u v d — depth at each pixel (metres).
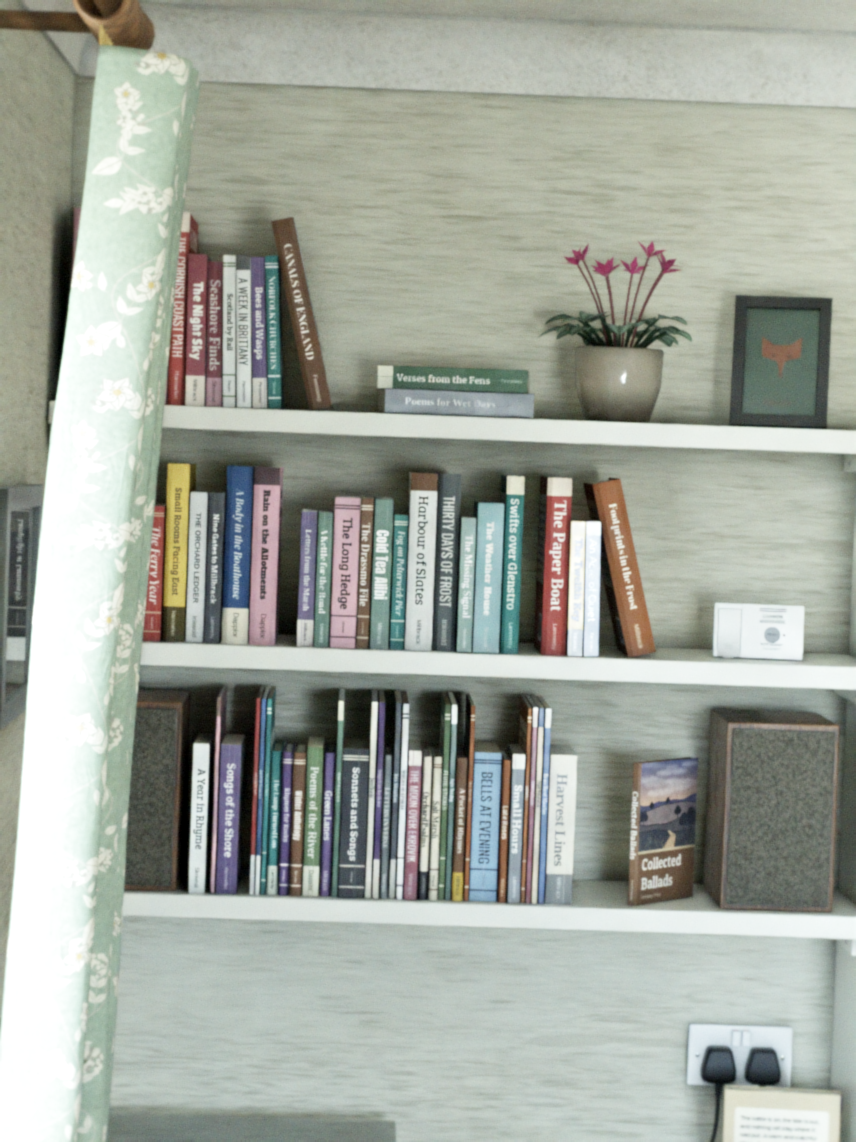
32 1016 2.636
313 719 3.873
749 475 3.874
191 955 3.884
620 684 3.883
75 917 2.627
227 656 3.624
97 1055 2.682
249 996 3.888
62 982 2.629
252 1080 3.894
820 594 3.884
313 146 3.837
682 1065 3.909
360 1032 3.895
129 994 3.884
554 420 3.622
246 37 3.801
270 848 3.663
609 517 3.653
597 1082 3.907
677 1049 3.908
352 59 3.820
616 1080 3.908
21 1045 2.642
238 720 3.870
